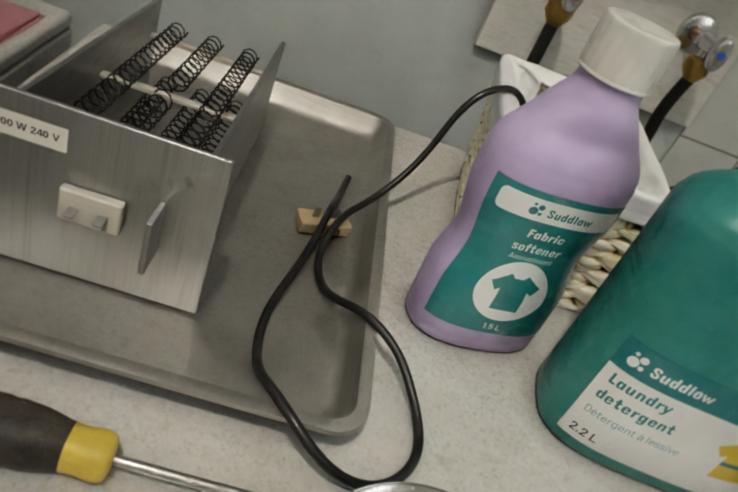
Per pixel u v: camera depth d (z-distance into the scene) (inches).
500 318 19.29
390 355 18.84
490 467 16.84
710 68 30.41
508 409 18.75
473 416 18.06
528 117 16.30
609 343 16.55
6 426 12.14
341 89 36.84
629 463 17.73
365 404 15.81
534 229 17.28
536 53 31.79
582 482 17.50
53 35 28.04
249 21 34.94
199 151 14.67
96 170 15.08
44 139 14.69
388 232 23.83
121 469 13.46
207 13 34.86
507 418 18.45
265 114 25.95
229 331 17.39
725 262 14.14
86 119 14.38
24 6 28.00
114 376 15.15
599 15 32.67
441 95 36.58
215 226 15.73
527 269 18.31
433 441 16.88
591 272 22.72
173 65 27.89
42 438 12.32
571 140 15.97
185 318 17.22
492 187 16.85
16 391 14.00
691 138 36.85
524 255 17.97
